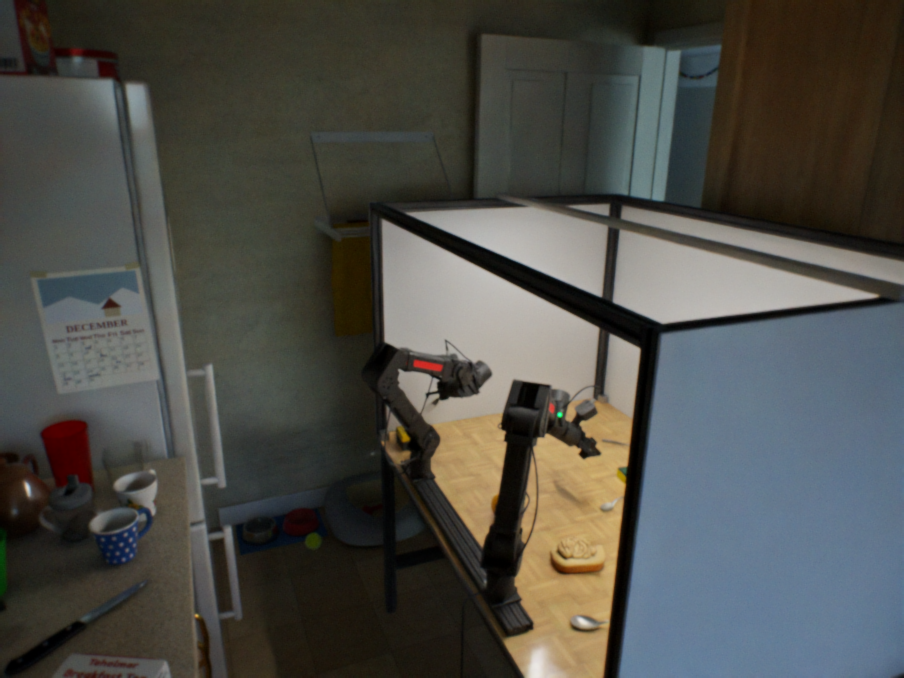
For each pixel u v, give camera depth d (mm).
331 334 2724
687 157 3157
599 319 840
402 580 2472
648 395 758
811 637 1038
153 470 1351
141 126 1318
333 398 2817
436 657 2116
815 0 1512
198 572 1670
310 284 2624
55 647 970
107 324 1406
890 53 1372
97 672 840
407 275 1983
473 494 1773
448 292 2052
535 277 986
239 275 2505
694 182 3137
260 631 2216
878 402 911
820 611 1024
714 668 963
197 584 1680
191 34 2199
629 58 2724
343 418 2865
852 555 1008
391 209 1733
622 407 2280
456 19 2527
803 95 1572
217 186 2378
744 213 1781
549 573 1464
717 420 800
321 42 2365
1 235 1281
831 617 1042
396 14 2436
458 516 1638
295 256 2566
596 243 2200
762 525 899
